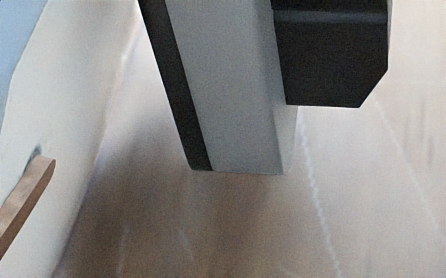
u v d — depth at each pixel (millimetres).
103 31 72
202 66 74
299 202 94
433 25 109
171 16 69
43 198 69
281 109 82
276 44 78
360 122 100
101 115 80
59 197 74
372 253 91
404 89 103
